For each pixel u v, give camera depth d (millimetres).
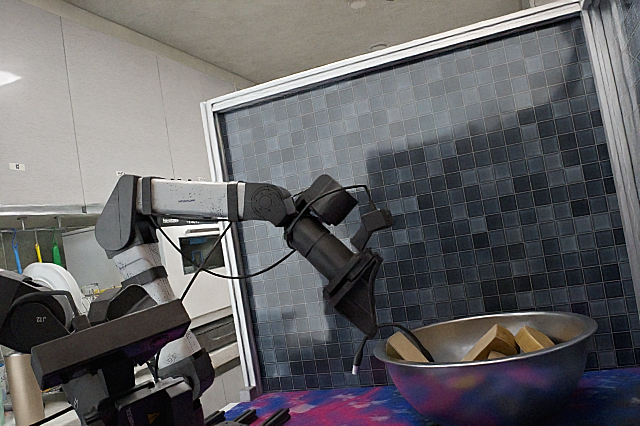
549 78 1019
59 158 1988
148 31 2614
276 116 1227
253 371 1224
